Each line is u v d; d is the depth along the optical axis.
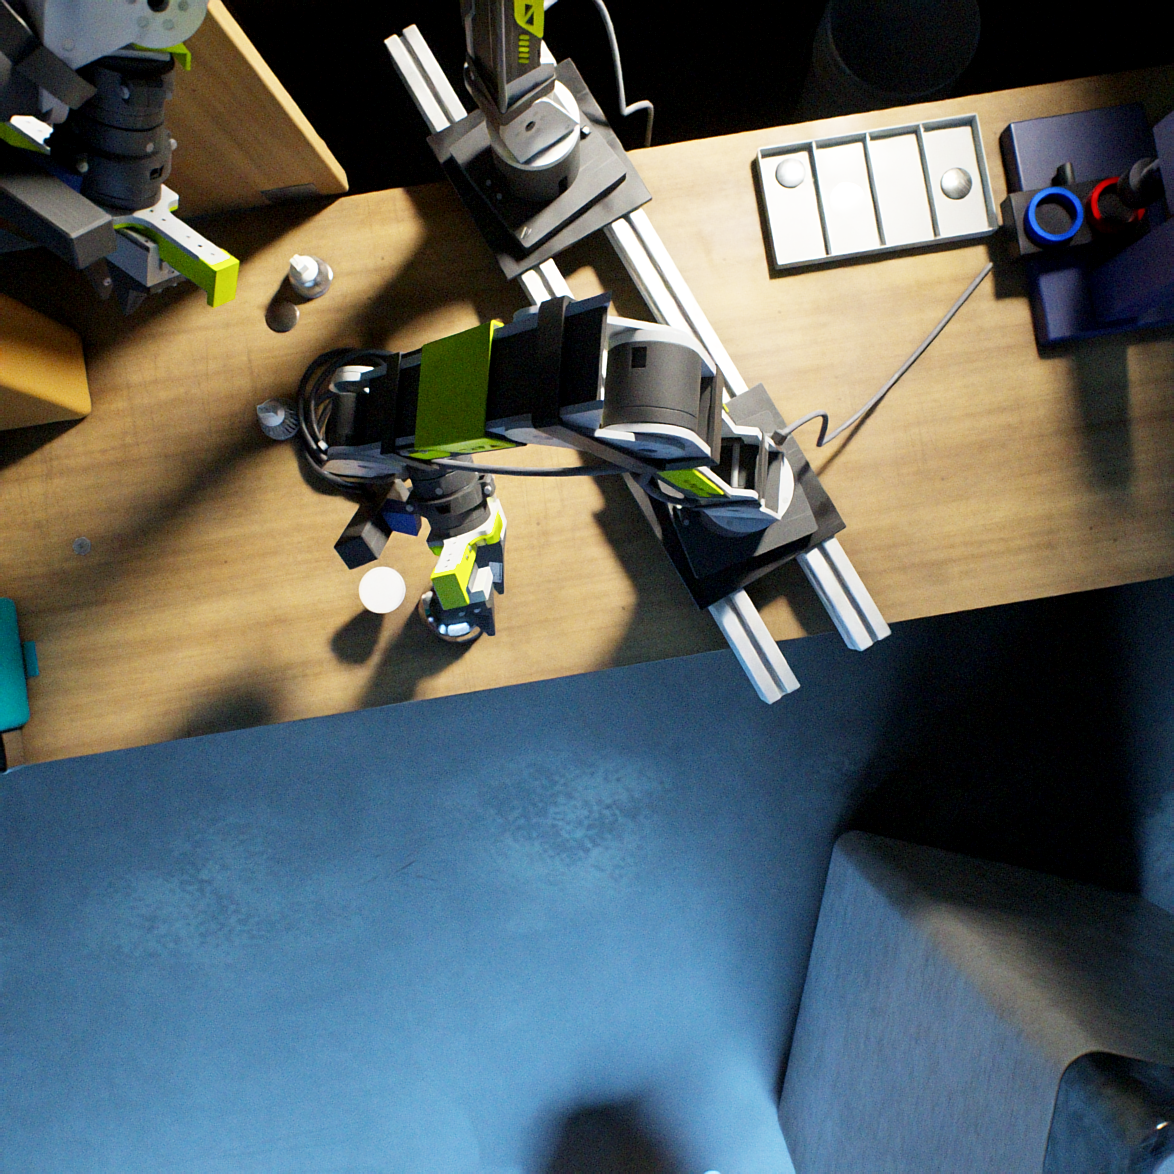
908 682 1.778
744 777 1.770
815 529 0.808
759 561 0.822
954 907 1.314
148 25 0.414
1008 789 1.769
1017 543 0.869
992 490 0.871
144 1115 1.743
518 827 1.766
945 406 0.875
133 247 0.515
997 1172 0.956
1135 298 0.792
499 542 0.728
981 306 0.879
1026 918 1.344
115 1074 1.746
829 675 1.779
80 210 0.440
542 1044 1.748
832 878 1.700
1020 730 1.774
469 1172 1.737
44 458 0.874
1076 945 1.255
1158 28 1.836
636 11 1.839
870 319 0.879
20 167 0.438
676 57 1.835
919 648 1.781
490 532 0.655
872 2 1.599
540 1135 1.740
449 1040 1.748
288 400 0.873
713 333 0.837
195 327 0.879
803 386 0.876
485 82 0.661
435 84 0.848
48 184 0.440
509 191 0.822
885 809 1.767
